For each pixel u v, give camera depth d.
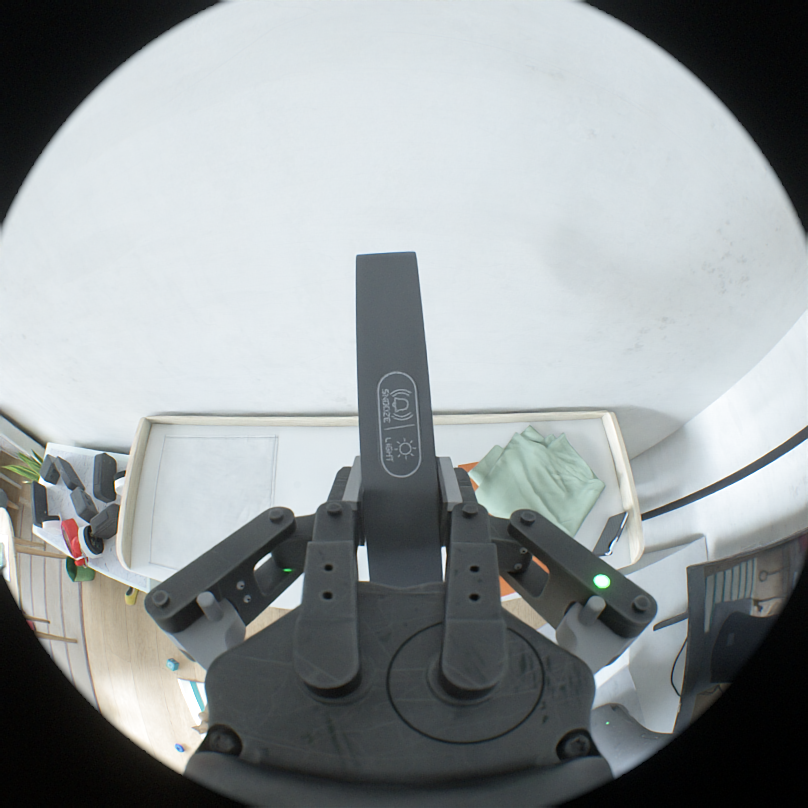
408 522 0.109
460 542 0.078
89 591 0.695
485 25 0.087
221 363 0.407
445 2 0.072
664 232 0.222
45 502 0.499
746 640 0.182
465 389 0.502
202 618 0.055
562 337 0.391
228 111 0.133
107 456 0.594
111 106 0.077
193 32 0.057
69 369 0.361
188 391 0.466
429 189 0.220
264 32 0.080
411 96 0.147
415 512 0.110
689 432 0.730
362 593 0.066
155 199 0.180
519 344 0.405
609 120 0.137
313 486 0.495
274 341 0.378
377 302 0.127
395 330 0.125
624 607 0.051
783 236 0.137
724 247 0.208
